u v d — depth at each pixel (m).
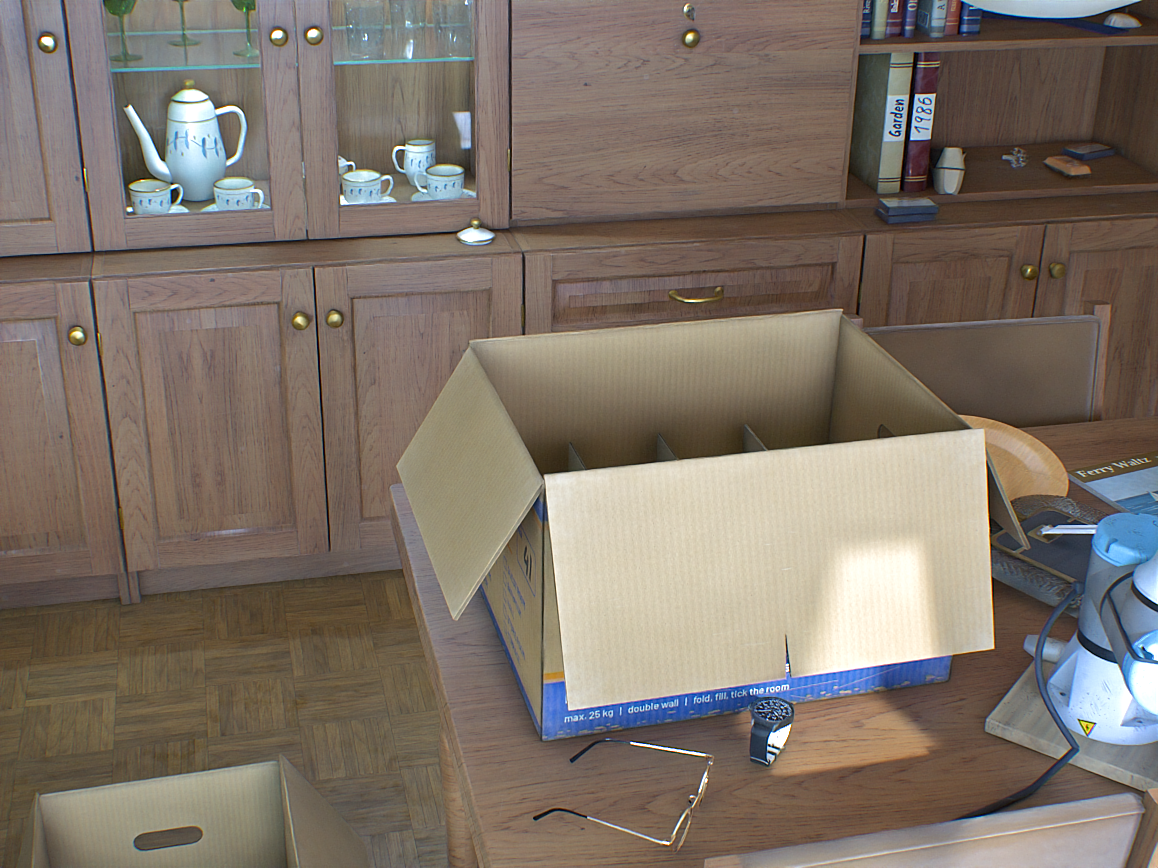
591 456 1.869
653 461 1.894
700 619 1.509
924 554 1.564
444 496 1.651
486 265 3.059
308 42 2.913
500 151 3.114
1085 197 3.467
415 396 3.143
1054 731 1.599
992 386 2.347
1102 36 3.343
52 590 3.195
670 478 1.494
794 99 3.207
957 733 1.621
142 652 3.059
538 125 3.107
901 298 3.306
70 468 3.048
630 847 1.455
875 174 3.403
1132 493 2.089
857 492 1.542
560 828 1.477
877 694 1.680
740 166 3.242
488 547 1.512
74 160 2.934
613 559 1.484
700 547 1.505
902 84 3.303
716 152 3.217
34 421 2.985
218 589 3.271
